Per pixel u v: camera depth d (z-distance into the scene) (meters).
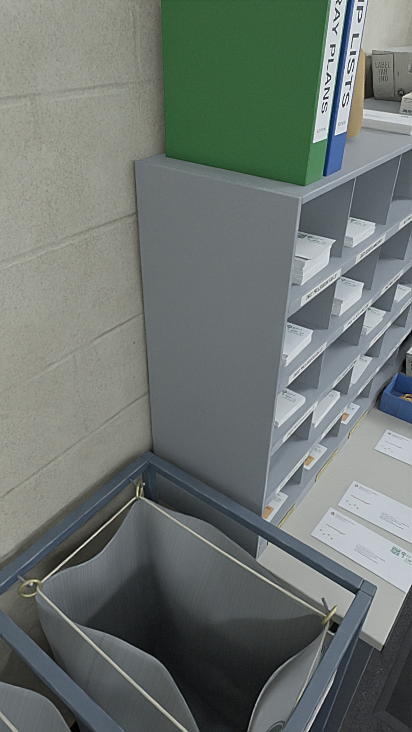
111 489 1.053
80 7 0.675
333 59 0.658
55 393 0.900
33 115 0.677
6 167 0.672
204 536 1.085
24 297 0.772
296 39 0.640
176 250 0.864
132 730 0.883
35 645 0.795
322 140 0.716
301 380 1.135
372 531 1.239
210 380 0.967
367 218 1.102
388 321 1.371
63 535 0.970
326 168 0.763
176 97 0.786
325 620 0.853
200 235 0.816
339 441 1.433
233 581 1.053
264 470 0.994
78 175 0.770
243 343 0.869
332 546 1.202
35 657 0.780
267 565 1.160
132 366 1.054
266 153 0.737
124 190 0.857
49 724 0.802
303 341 0.948
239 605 1.039
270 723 0.883
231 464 1.050
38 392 0.866
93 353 0.943
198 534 1.088
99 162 0.793
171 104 0.797
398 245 1.314
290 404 1.055
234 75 0.712
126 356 1.026
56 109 0.701
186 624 1.176
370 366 1.467
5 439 0.845
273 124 0.710
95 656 0.883
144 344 1.060
